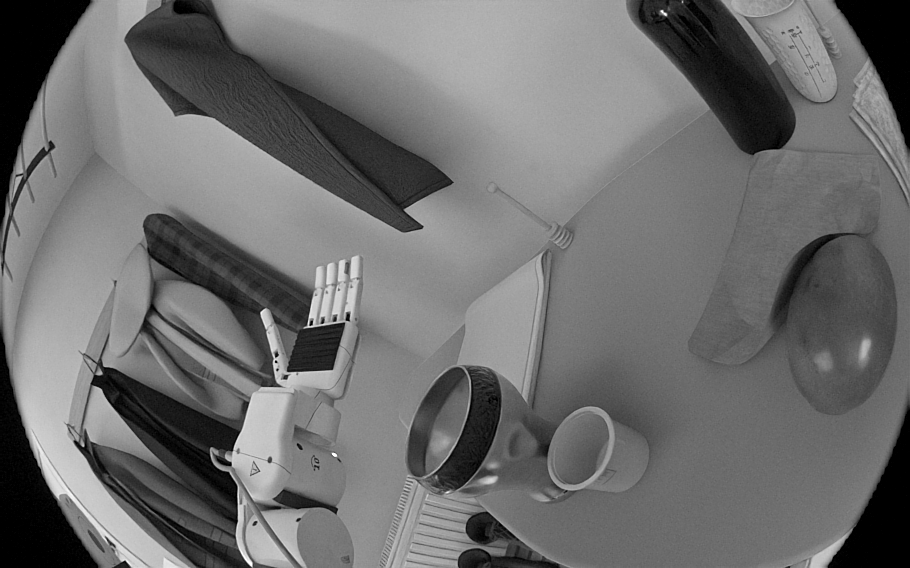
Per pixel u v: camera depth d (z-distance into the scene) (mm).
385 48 387
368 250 769
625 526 162
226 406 785
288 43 393
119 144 663
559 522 206
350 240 756
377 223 685
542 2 296
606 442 213
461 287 788
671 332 216
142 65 321
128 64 406
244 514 246
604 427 205
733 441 135
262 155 601
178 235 805
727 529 105
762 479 105
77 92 404
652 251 270
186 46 335
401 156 442
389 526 916
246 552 216
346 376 364
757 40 218
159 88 349
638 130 390
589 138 424
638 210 310
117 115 554
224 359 791
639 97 354
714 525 114
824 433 83
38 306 441
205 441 632
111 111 540
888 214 65
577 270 356
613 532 166
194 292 782
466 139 481
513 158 486
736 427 138
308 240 802
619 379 238
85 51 297
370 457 986
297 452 279
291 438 279
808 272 87
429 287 823
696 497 135
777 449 107
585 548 174
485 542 822
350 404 1023
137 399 575
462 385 250
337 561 238
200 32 345
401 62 401
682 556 116
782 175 164
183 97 357
